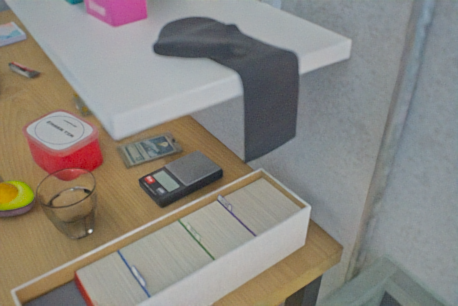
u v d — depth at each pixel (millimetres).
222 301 545
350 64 485
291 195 594
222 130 811
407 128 449
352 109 508
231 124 773
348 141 534
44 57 1152
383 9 419
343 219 599
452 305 478
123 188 719
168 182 702
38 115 909
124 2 454
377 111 476
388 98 456
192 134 844
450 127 404
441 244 463
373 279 518
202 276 496
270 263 583
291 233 576
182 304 501
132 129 332
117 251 532
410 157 459
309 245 618
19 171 757
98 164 760
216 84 358
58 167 710
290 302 718
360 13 446
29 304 477
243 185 627
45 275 482
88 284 487
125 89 350
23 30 1329
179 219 571
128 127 329
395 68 434
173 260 516
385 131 449
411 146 453
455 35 365
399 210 501
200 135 841
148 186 695
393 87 445
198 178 706
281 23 468
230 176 742
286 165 672
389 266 533
